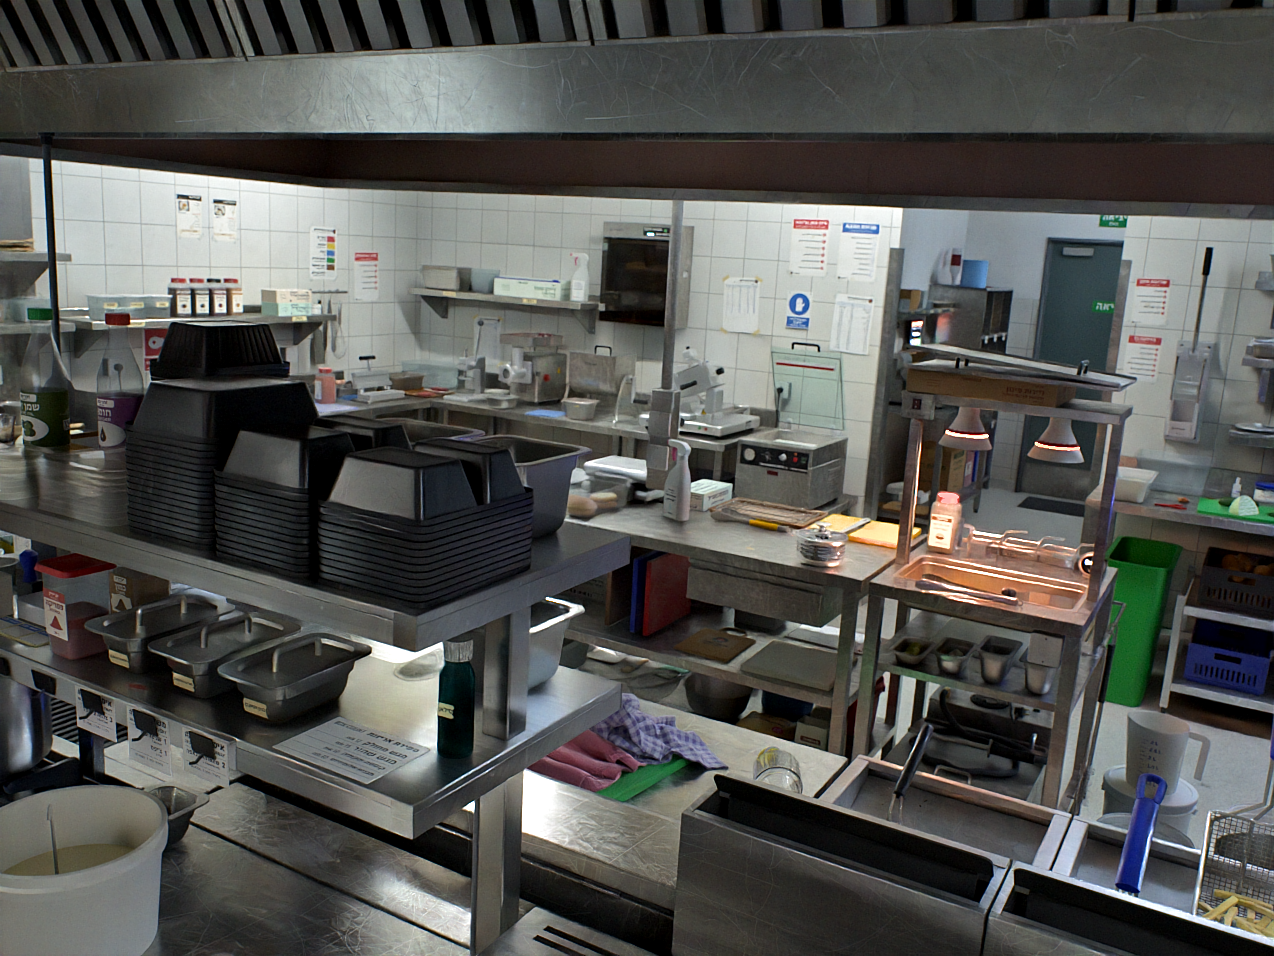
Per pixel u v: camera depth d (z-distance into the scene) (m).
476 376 6.558
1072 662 3.024
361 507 1.174
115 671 1.473
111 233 5.279
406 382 6.629
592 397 6.639
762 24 1.023
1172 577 5.202
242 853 1.670
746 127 1.082
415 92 1.254
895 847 1.400
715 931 1.449
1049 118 0.941
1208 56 0.857
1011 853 1.910
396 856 1.686
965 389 3.162
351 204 6.576
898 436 8.402
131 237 5.372
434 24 1.199
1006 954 1.253
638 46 1.085
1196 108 0.883
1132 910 1.245
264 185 6.008
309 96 1.336
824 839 1.444
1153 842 1.874
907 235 7.834
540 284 6.494
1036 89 0.932
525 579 1.290
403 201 6.950
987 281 9.180
